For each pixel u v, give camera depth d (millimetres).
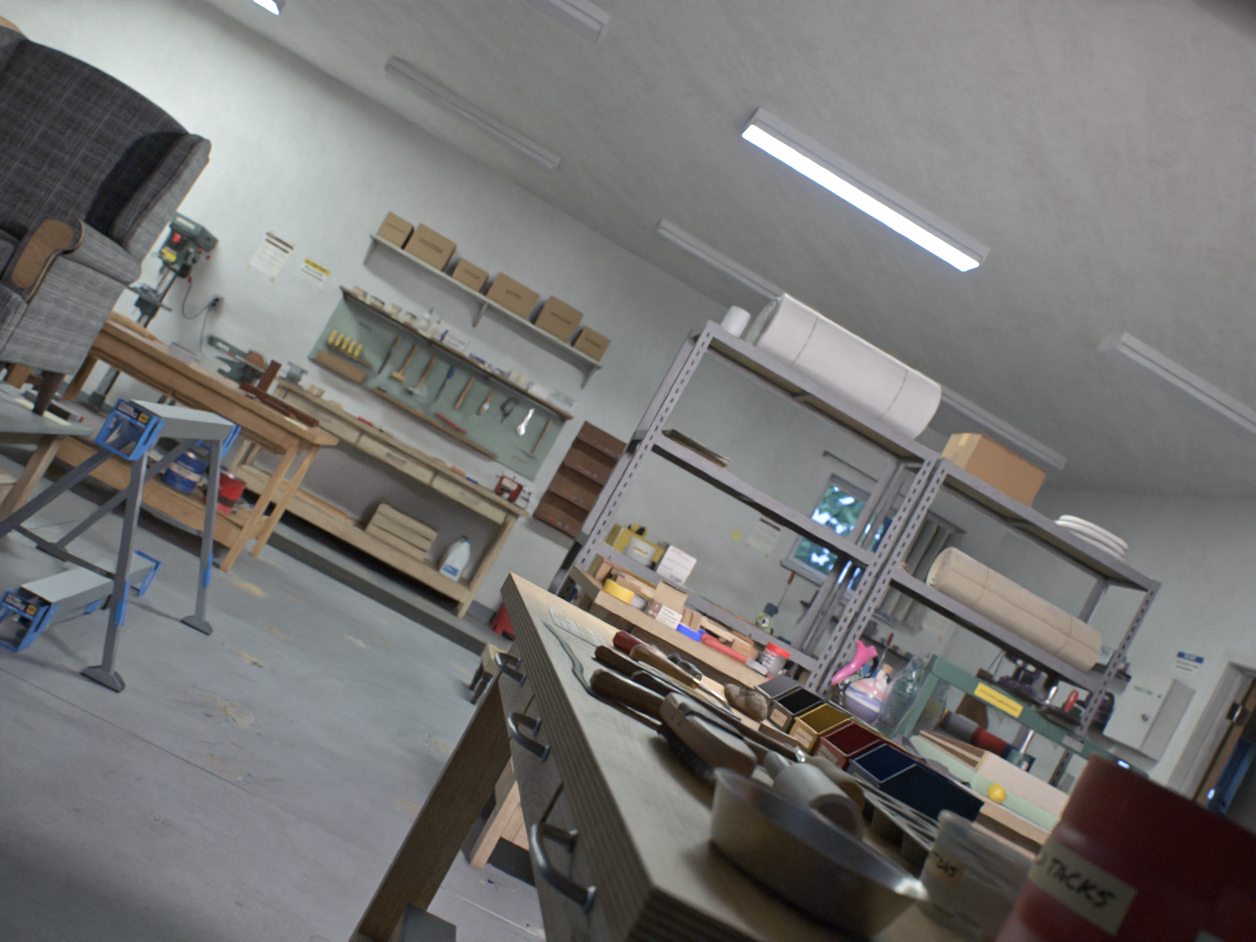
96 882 2063
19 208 3573
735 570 8819
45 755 2450
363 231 8411
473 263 8523
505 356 8562
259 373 8049
